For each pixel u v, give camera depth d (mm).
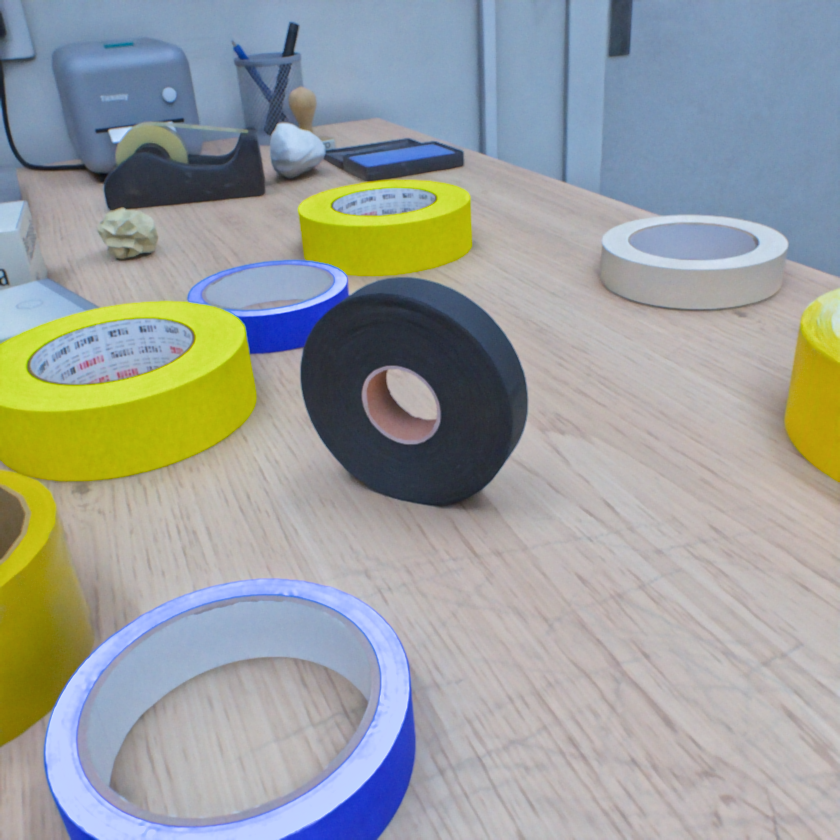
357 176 871
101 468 380
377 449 347
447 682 265
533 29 1246
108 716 243
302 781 236
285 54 1045
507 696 259
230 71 1098
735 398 414
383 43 1164
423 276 596
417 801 229
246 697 265
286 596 268
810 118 1615
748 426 390
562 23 1261
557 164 1359
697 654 269
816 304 385
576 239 649
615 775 232
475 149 1288
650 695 256
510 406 310
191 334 432
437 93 1226
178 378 387
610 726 246
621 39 1372
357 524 341
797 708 248
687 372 442
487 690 261
